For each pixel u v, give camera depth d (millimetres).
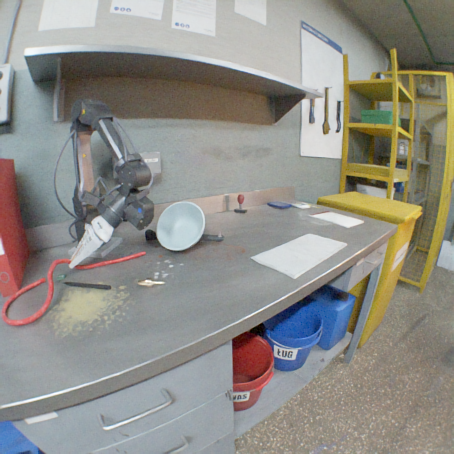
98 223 521
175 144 900
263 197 1264
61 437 238
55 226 666
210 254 671
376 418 861
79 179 587
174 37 740
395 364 1185
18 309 353
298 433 855
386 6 1169
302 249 707
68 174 669
